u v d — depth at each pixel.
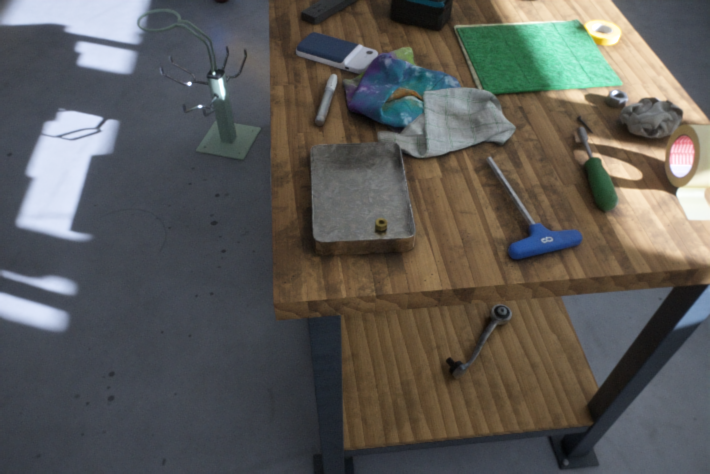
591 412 1.298
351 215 0.826
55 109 2.393
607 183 0.833
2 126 2.318
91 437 1.483
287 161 0.904
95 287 1.796
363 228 0.809
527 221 0.809
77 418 1.517
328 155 0.903
